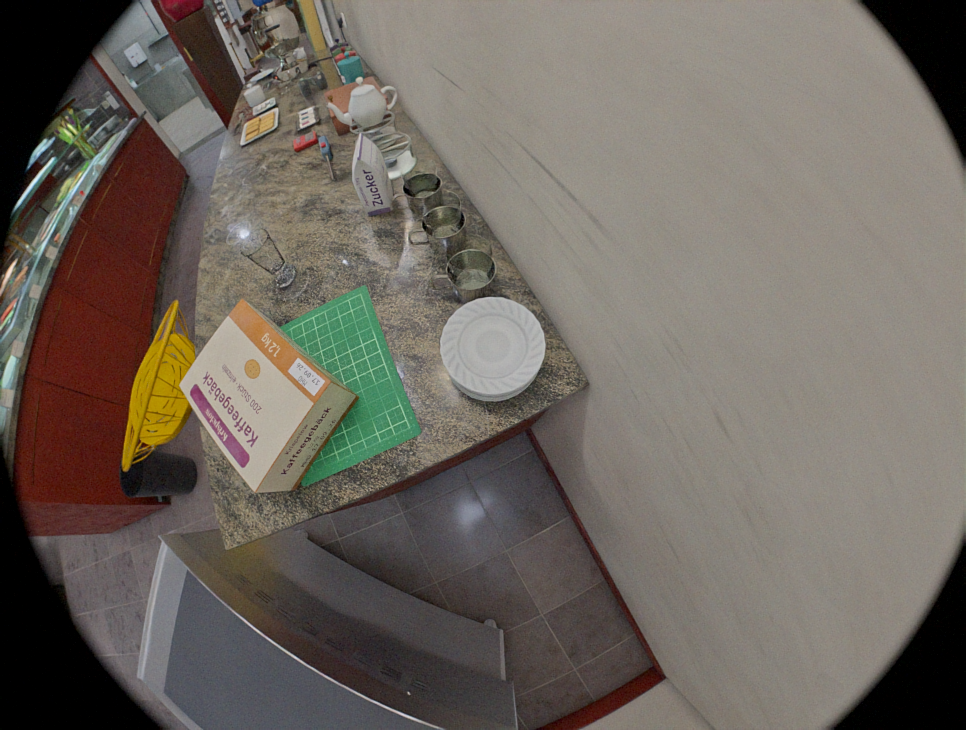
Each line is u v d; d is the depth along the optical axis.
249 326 0.395
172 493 0.987
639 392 0.344
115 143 1.047
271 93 0.959
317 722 0.337
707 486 0.275
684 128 0.146
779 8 0.057
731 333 0.188
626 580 0.775
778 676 0.190
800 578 0.163
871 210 0.072
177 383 0.573
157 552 0.954
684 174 0.166
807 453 0.148
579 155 0.252
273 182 0.668
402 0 0.376
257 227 0.602
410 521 1.148
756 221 0.135
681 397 0.272
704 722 0.488
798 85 0.074
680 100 0.136
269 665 0.382
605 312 0.343
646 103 0.159
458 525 1.148
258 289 0.534
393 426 0.439
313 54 1.166
